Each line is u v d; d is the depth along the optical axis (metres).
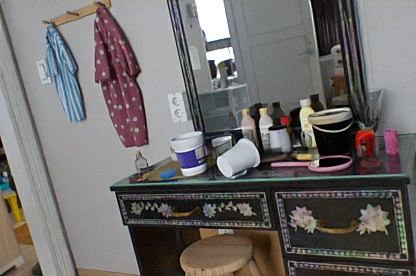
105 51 1.667
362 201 0.944
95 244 2.150
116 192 1.342
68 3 1.796
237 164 1.118
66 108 1.895
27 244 3.035
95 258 2.181
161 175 1.270
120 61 1.656
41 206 2.120
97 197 2.043
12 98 2.019
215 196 1.148
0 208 2.566
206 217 1.184
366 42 1.245
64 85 1.879
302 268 1.071
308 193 1.006
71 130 2.006
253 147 1.145
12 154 2.078
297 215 1.036
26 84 2.080
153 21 1.603
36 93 2.061
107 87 1.759
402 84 1.227
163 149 1.751
